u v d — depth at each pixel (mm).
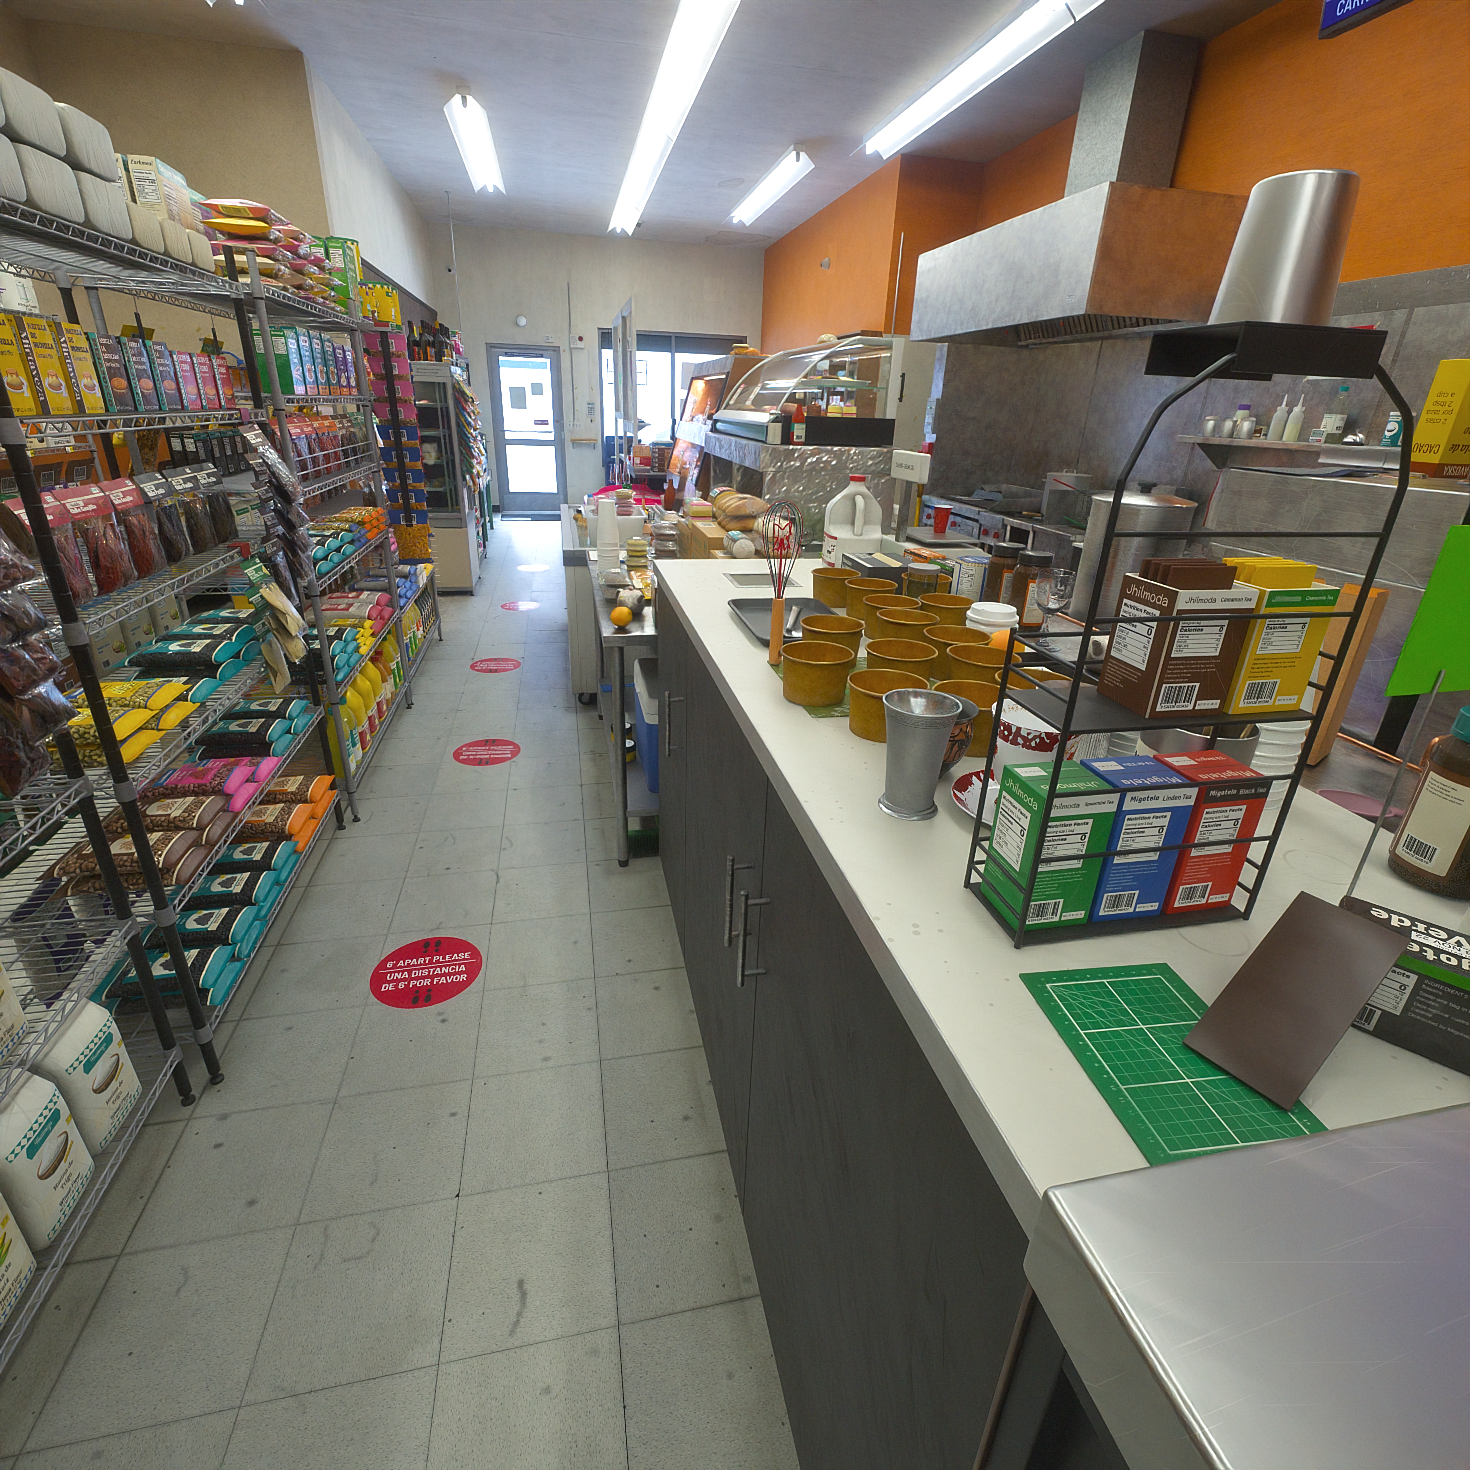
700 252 10064
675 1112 1777
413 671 4077
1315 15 3595
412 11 4181
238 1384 1264
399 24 4335
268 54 4708
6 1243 1189
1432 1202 260
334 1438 1203
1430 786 742
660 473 6110
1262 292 492
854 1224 811
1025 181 5824
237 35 4547
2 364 1276
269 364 2293
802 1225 1020
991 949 653
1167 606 574
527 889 2561
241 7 4209
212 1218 1514
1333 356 496
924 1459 662
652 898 2539
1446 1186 265
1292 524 1301
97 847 1474
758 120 5588
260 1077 1826
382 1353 1311
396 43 4573
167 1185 1573
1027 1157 471
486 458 10265
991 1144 497
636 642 2357
